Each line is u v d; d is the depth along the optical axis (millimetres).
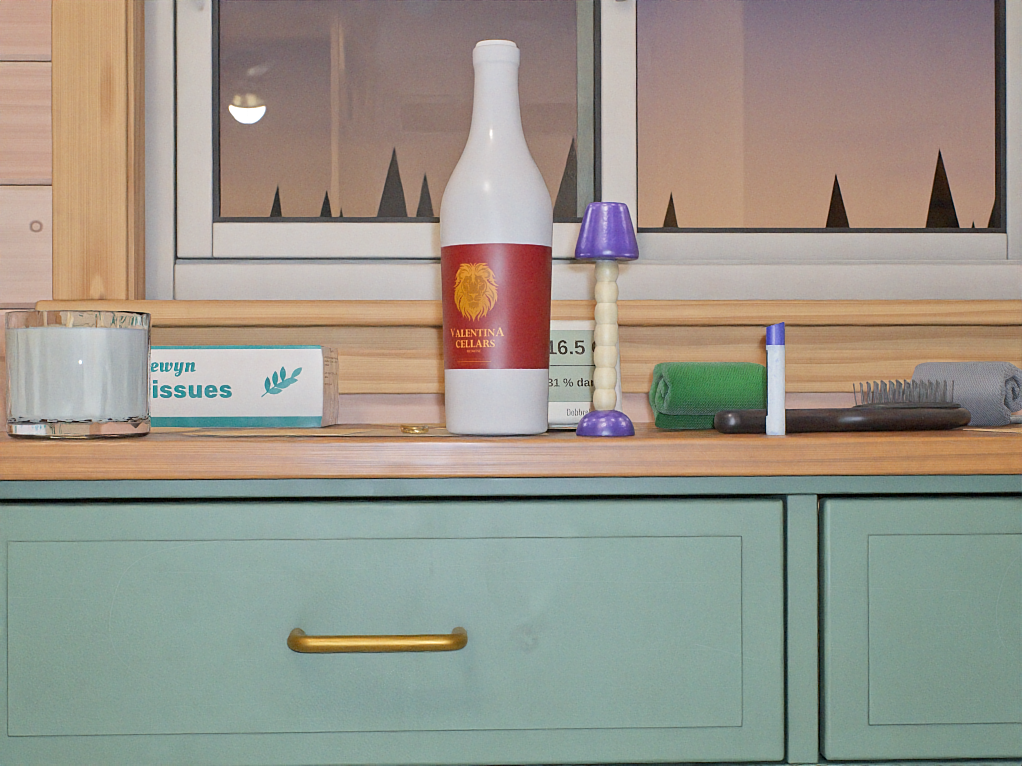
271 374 1413
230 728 1109
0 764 1103
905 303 1575
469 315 1152
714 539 1126
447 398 1174
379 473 1100
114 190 1567
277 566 1111
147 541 1107
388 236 1668
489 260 1146
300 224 1664
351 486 1121
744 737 1128
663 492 1131
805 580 1136
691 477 1133
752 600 1128
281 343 1576
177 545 1108
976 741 1136
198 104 1659
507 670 1119
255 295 1654
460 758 1118
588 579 1121
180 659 1108
